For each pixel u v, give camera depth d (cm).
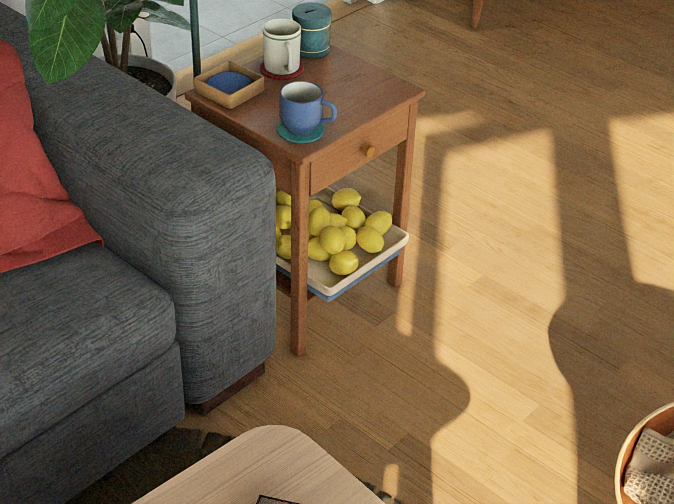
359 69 245.3
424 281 275.2
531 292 273.3
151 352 208.1
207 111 232.7
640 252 286.9
